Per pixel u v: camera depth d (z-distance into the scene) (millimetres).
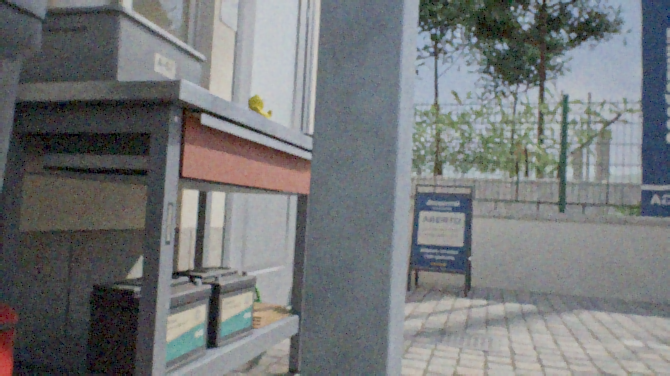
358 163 572
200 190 1872
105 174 1167
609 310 3679
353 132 575
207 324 1395
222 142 1276
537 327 2944
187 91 1049
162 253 1068
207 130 1207
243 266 2595
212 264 2260
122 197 1693
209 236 2060
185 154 1124
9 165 1195
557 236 4381
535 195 6312
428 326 2824
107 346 1135
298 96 3221
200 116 1151
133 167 1160
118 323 1131
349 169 574
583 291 4297
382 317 553
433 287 4423
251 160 1433
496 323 2992
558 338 2694
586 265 4303
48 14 1186
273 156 1576
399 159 569
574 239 4342
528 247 4442
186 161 1129
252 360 2023
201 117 1127
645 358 2379
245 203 2599
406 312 3201
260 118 1381
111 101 1094
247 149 1408
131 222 1740
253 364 1975
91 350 1145
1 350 960
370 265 560
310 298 578
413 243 4143
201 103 1100
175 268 1994
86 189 1541
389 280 554
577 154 10376
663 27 3901
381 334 552
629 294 4199
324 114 587
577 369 2140
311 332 575
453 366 2093
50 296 1428
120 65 1152
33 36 691
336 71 586
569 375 2050
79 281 1528
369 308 558
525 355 2327
